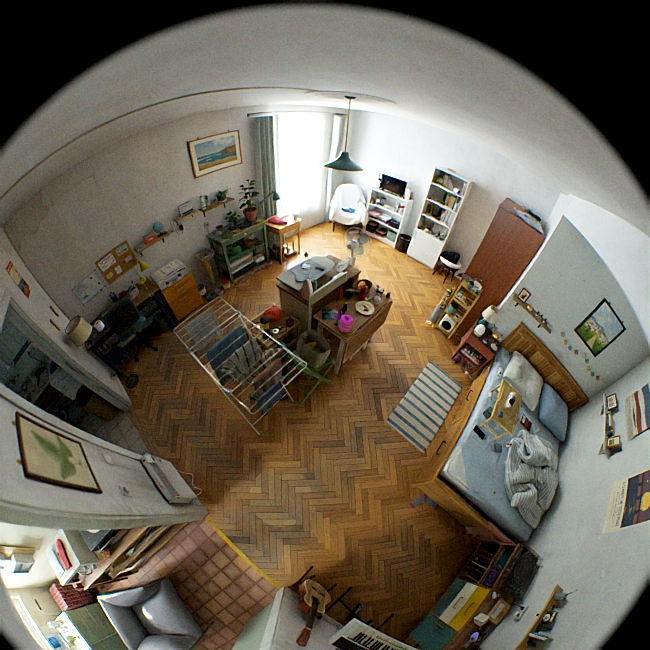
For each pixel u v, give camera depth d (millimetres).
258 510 2102
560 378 1876
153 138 1175
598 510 761
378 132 2379
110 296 2266
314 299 2038
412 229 3678
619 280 225
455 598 1367
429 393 2661
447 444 2135
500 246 1765
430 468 2096
